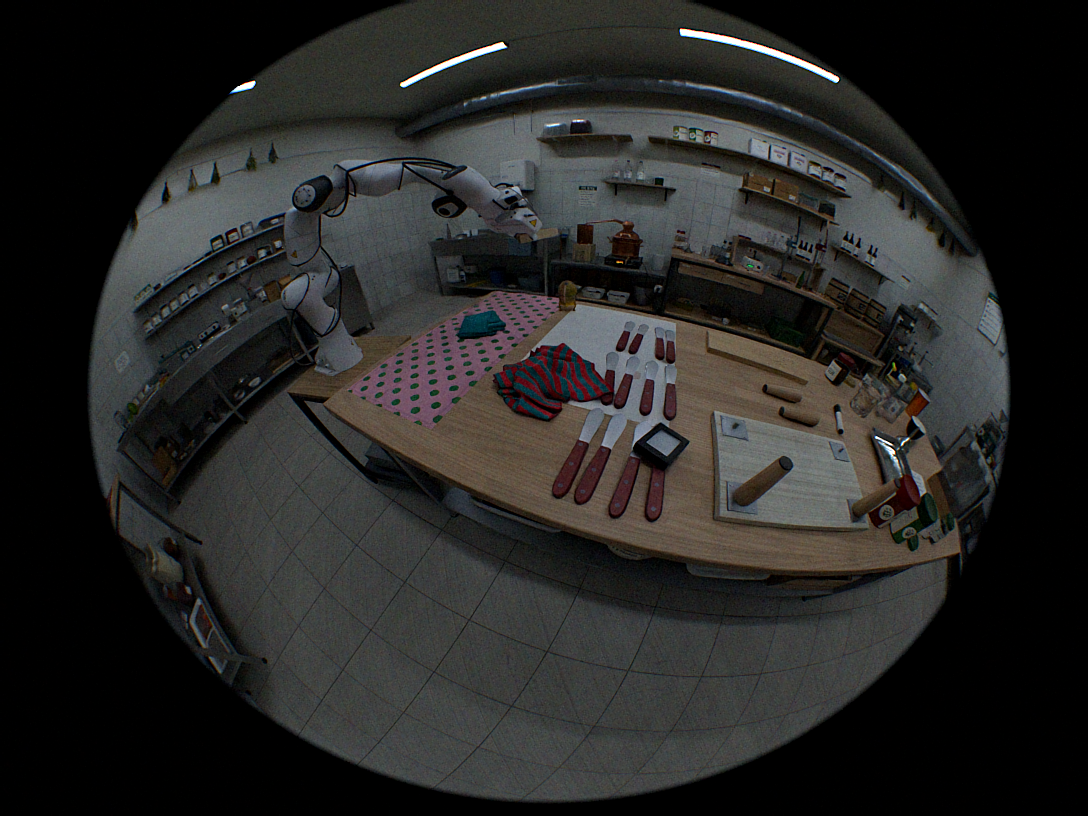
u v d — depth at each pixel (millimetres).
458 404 500
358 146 1566
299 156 1046
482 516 899
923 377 1059
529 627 704
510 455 408
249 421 1470
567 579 874
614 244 2286
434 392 527
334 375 743
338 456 1311
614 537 301
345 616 603
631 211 2313
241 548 651
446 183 453
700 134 1265
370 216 2406
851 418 434
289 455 1264
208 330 1044
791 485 310
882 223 805
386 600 722
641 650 591
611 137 1651
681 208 2071
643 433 435
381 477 1097
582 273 2919
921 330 1066
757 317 2505
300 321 1842
